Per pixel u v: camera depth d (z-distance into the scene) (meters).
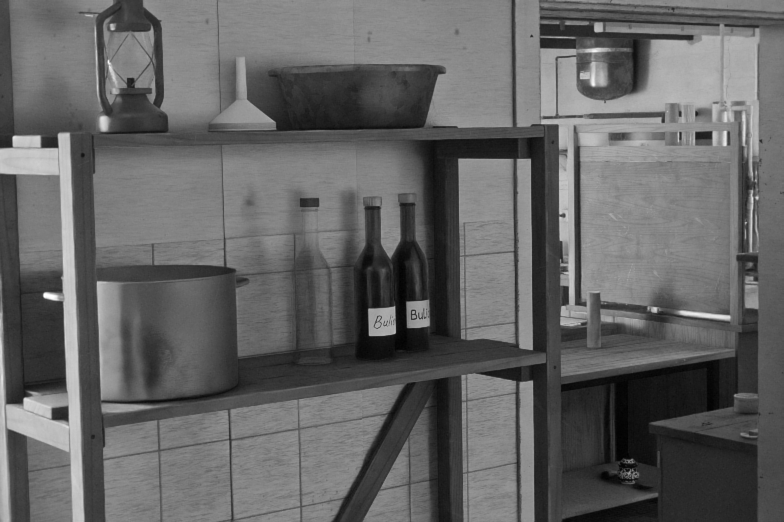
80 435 2.179
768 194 3.880
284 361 2.680
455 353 2.737
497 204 3.100
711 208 6.632
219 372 2.351
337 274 2.857
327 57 2.818
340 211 2.858
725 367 6.590
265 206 2.755
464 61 3.023
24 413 2.349
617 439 6.980
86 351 2.172
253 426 2.763
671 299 6.864
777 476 3.919
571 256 7.344
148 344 2.281
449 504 2.999
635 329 7.022
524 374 2.759
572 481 6.576
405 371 2.544
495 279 3.109
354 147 2.869
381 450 2.918
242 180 2.722
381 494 2.961
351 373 2.534
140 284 2.272
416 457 3.009
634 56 9.886
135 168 2.592
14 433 2.424
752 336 6.577
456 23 3.005
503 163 3.103
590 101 10.250
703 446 4.374
